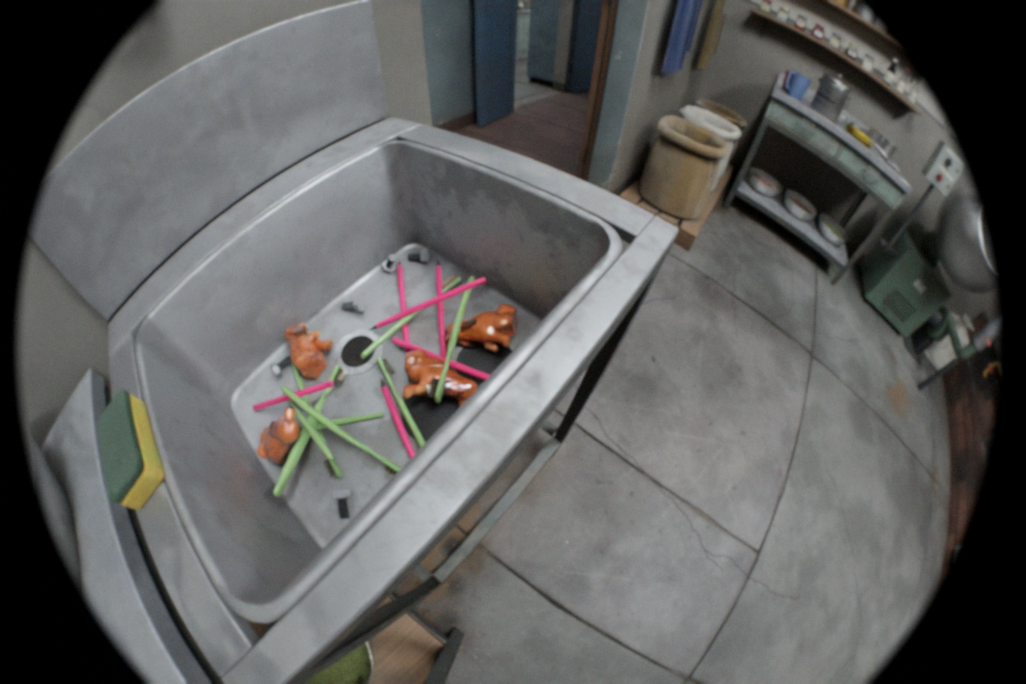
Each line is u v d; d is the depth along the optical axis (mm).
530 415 193
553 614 732
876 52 610
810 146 1106
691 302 1318
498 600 754
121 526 142
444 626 707
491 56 1778
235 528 184
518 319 461
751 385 1110
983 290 479
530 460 973
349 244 437
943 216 631
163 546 125
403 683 493
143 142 175
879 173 869
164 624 111
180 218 269
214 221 308
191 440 214
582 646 677
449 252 501
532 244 368
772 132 1567
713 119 1474
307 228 364
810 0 696
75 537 105
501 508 753
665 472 949
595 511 891
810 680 459
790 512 838
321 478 338
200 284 274
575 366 211
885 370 1148
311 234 374
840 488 856
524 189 319
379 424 378
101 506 136
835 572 680
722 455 970
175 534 132
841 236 1419
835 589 642
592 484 935
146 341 225
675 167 1279
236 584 133
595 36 2343
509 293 470
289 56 258
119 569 112
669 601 733
